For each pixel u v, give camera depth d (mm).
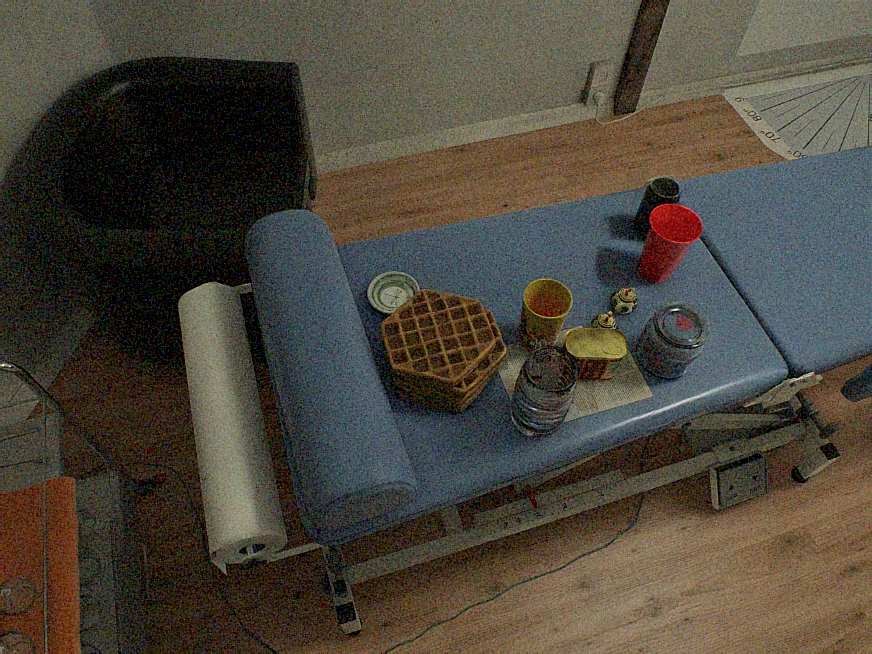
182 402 1881
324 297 1074
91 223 1437
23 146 1626
